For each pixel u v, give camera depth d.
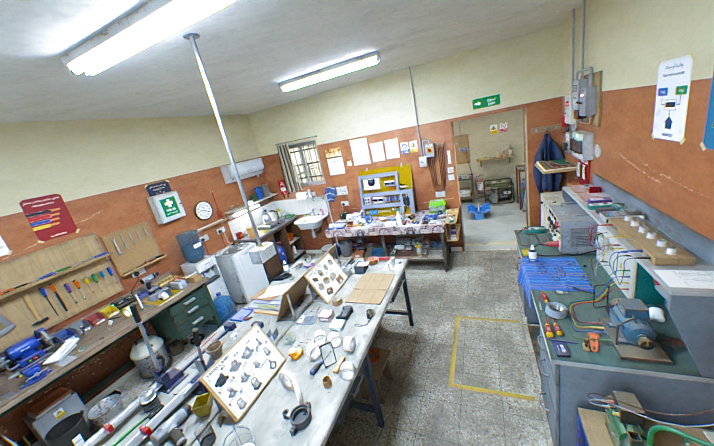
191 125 4.199
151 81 2.278
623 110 2.033
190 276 3.474
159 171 3.738
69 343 2.522
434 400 2.285
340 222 4.862
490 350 2.639
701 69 1.303
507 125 6.360
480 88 3.753
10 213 2.543
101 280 3.079
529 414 2.042
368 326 2.064
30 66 1.591
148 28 1.293
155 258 3.605
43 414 2.443
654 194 1.739
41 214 2.719
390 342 2.990
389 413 2.257
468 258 4.339
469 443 1.942
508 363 2.471
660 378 1.328
